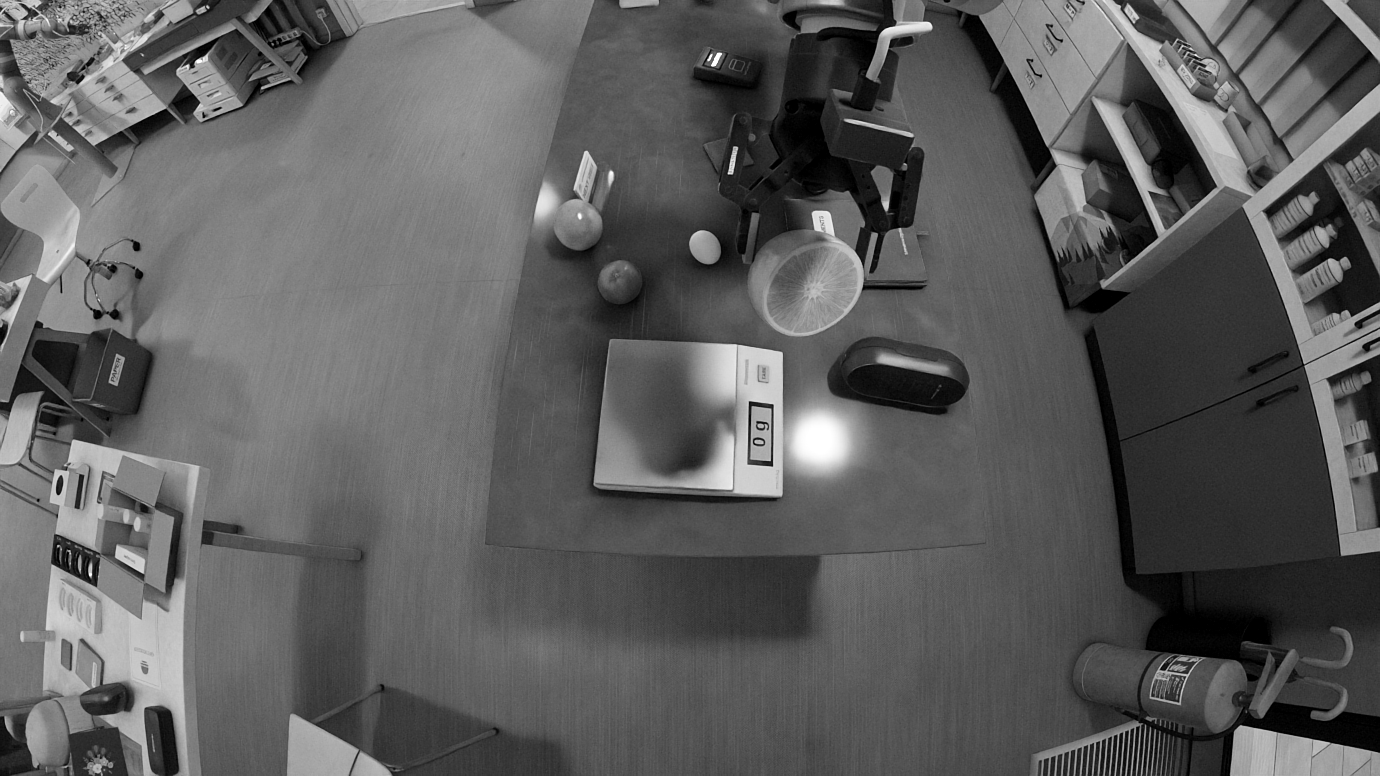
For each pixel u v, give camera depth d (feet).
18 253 6.402
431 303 5.684
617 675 4.361
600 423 2.065
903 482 2.139
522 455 2.148
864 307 2.431
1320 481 2.185
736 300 2.427
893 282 2.442
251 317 5.603
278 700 3.921
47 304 5.736
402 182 6.376
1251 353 2.990
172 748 1.719
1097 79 4.501
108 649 1.903
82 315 5.624
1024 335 5.695
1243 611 3.528
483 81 7.136
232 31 6.333
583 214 2.281
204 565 4.375
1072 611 4.548
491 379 5.365
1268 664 2.237
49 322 5.567
